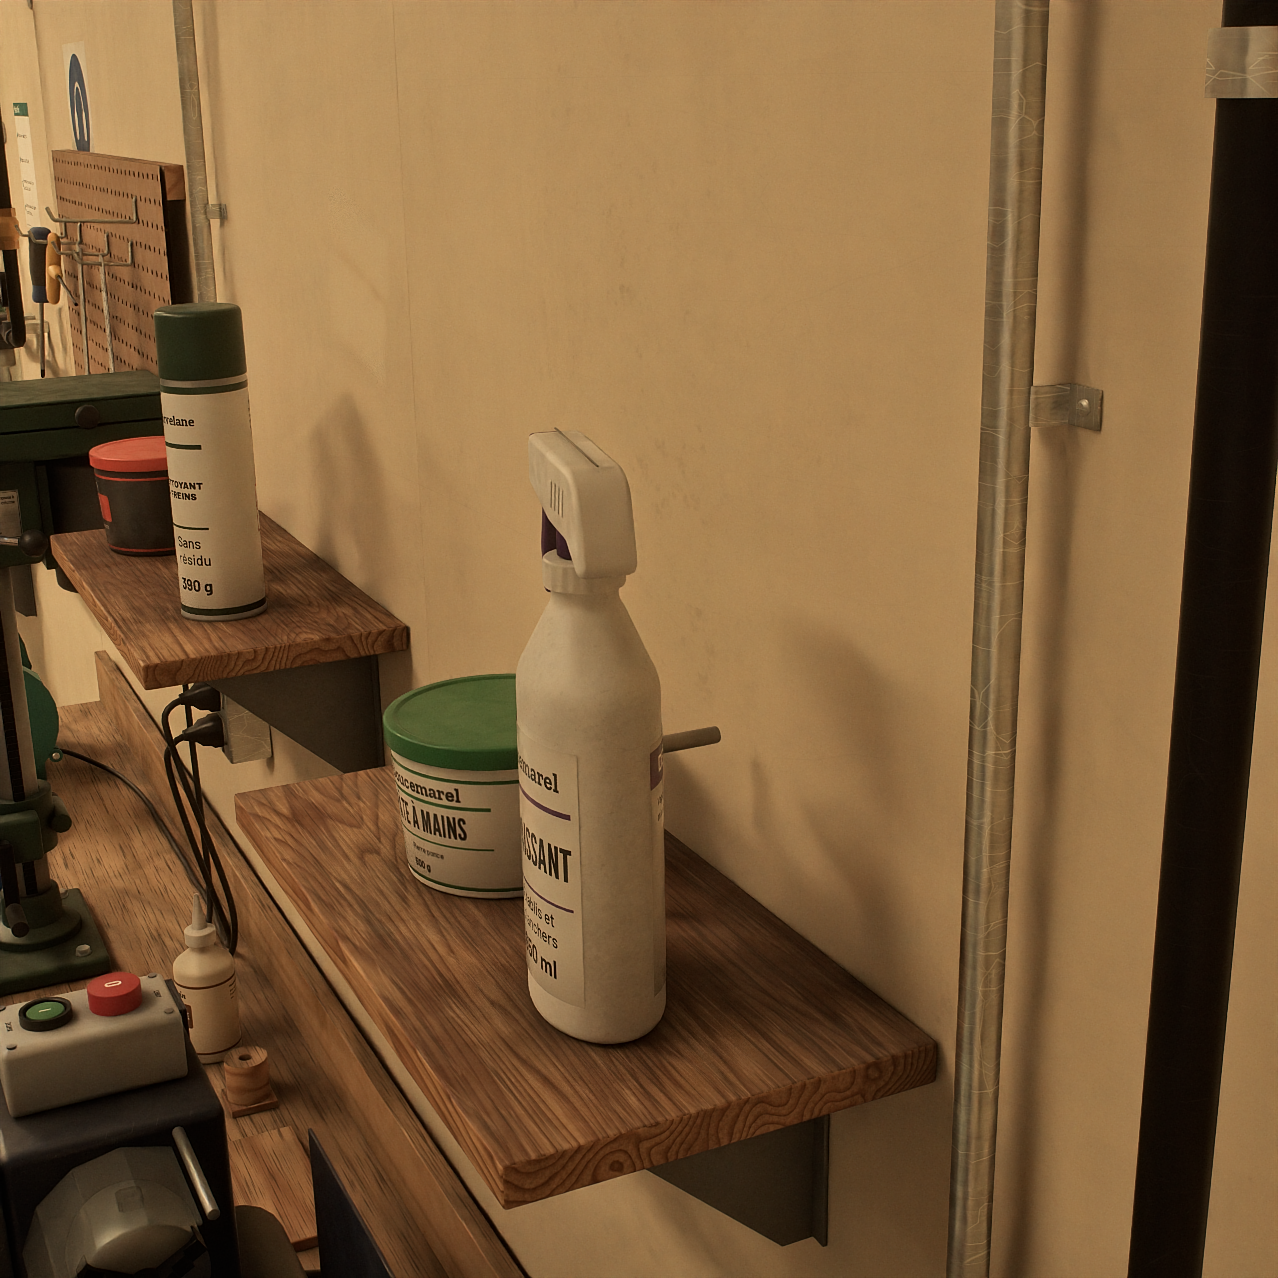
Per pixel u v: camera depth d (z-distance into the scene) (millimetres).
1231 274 430
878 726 759
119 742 2601
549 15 954
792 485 795
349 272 1350
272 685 1410
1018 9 567
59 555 1594
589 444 729
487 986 801
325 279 1411
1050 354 620
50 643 3538
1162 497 579
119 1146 1098
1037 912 675
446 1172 1418
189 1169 1066
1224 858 474
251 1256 1223
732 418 836
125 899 2093
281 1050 1758
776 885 865
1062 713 643
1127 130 568
